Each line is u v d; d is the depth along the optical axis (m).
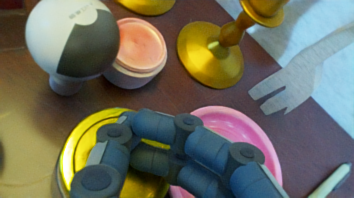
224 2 0.414
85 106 0.263
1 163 0.218
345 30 0.246
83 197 0.110
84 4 0.177
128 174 0.175
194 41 0.334
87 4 0.179
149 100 0.293
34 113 0.242
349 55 0.359
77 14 0.172
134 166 0.163
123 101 0.281
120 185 0.119
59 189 0.175
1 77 0.242
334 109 0.420
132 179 0.175
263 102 0.362
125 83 0.270
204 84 0.328
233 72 0.344
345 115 0.416
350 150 0.398
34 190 0.220
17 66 0.251
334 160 0.377
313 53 0.275
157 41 0.278
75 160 0.165
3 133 0.226
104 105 0.271
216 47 0.327
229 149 0.136
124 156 0.139
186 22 0.359
